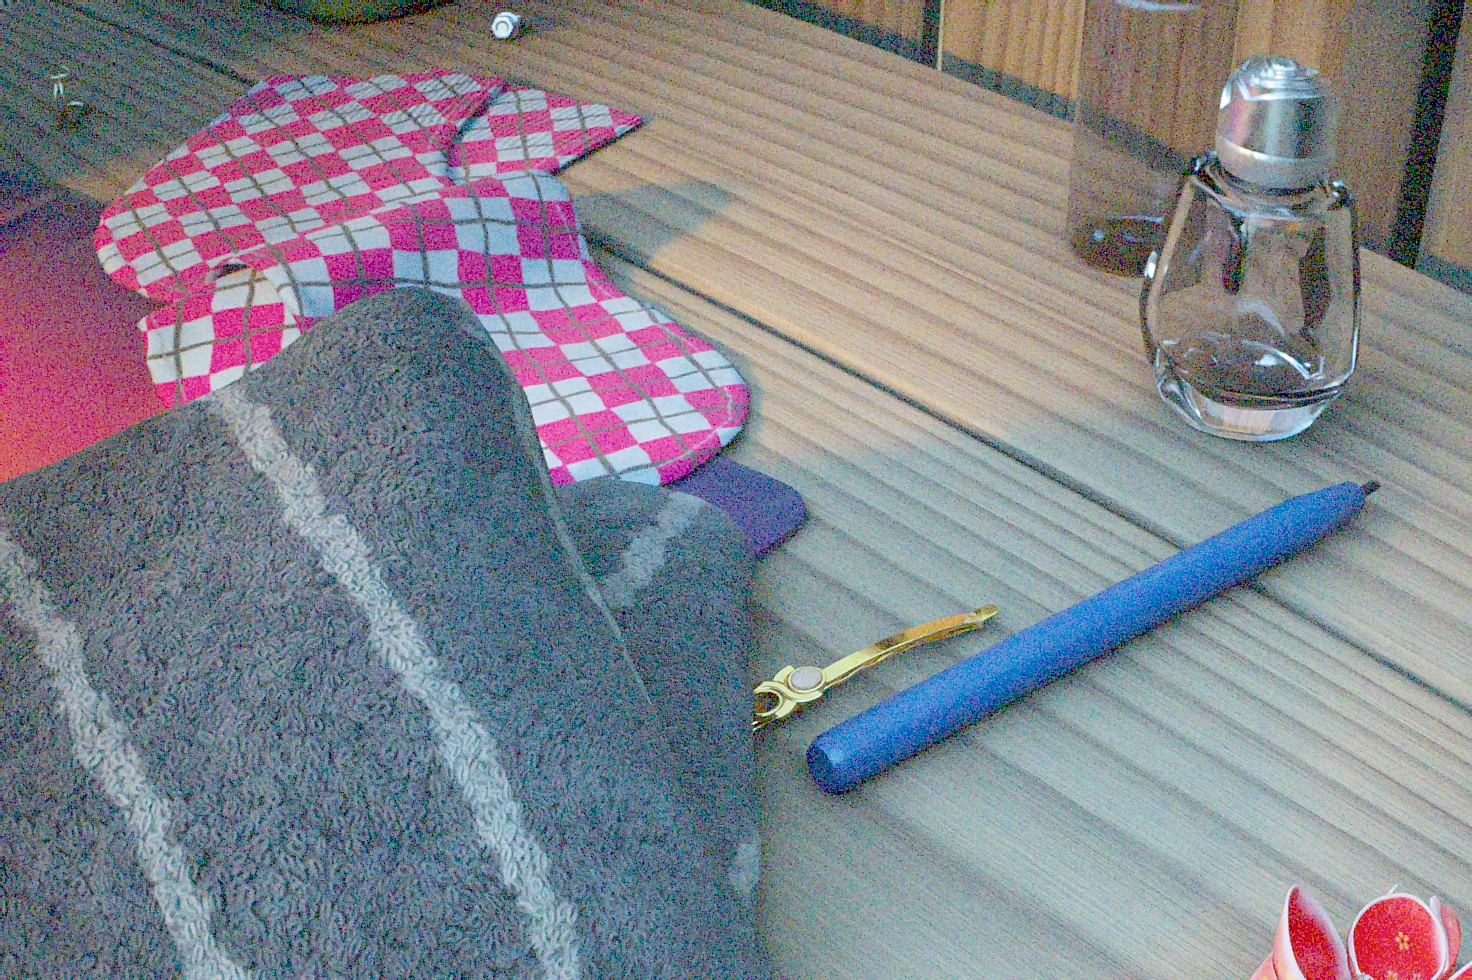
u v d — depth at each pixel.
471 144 0.496
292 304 0.393
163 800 0.243
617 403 0.405
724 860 0.303
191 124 0.511
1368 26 0.488
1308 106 0.368
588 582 0.297
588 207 0.476
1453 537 0.401
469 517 0.278
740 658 0.341
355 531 0.270
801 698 0.344
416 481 0.277
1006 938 0.317
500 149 0.494
